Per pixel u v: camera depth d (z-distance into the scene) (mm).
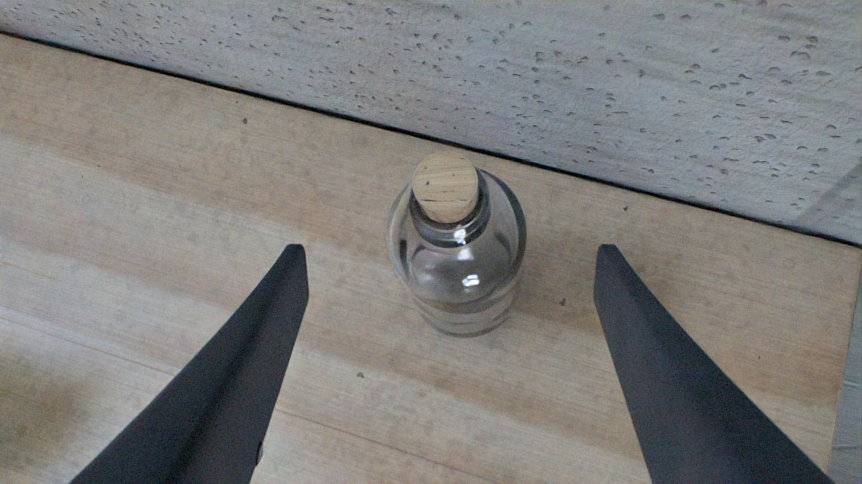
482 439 247
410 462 247
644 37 184
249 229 278
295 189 281
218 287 272
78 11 277
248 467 105
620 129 233
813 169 219
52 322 275
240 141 289
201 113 295
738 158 227
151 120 296
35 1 280
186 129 293
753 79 187
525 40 202
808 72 177
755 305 251
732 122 209
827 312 247
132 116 298
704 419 87
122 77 304
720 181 245
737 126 210
